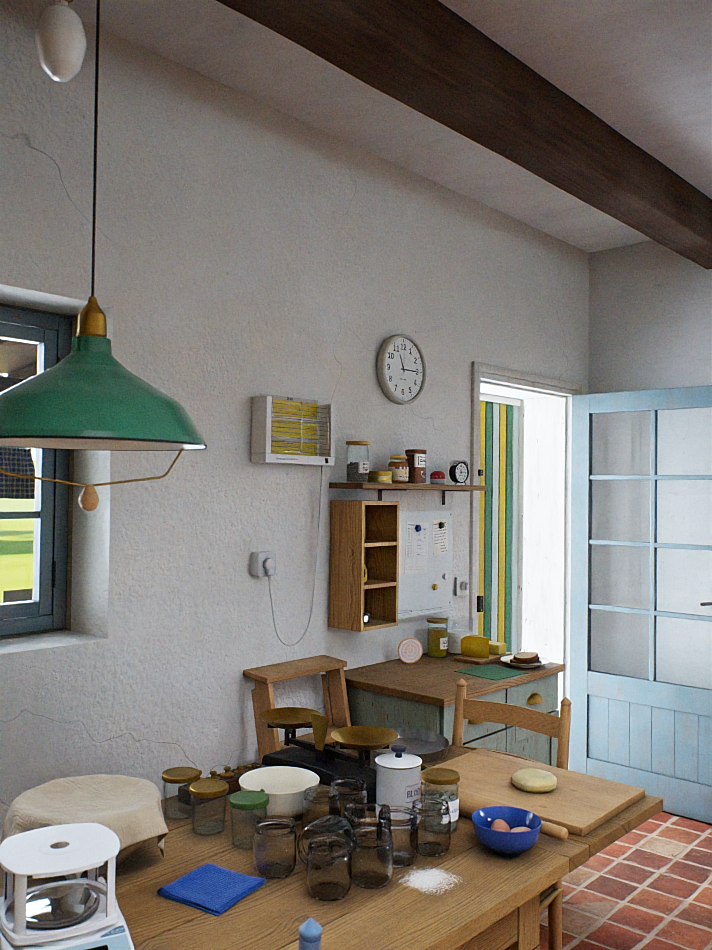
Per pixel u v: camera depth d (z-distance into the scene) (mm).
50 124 2345
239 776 2187
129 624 2520
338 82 2769
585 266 4655
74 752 2387
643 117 2999
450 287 3725
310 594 3082
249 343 2871
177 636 2649
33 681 2301
